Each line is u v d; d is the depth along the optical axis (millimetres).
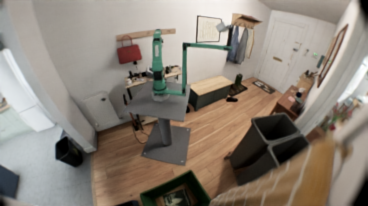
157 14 1176
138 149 1482
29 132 1361
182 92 908
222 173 1193
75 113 1171
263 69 3002
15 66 759
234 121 1891
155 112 865
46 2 477
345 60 294
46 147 1224
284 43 2127
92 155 1313
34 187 642
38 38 574
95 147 1384
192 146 1538
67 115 975
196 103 1977
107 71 1282
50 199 637
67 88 1083
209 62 2079
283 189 123
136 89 1658
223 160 1336
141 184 1093
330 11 594
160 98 952
